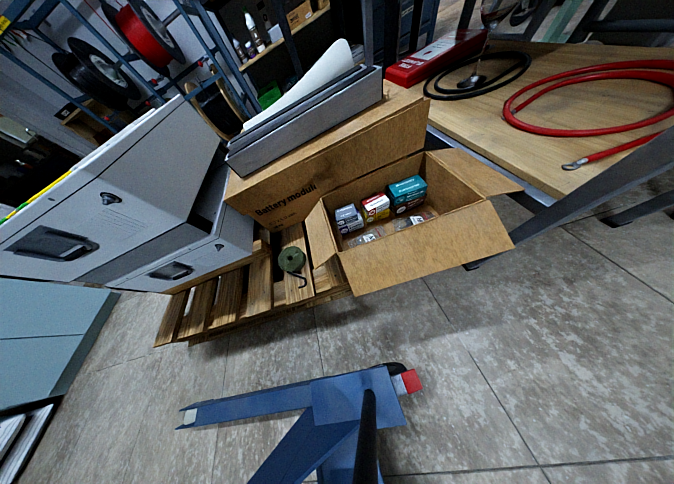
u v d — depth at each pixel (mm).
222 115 1486
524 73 377
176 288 556
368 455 154
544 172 254
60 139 1532
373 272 274
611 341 328
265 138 349
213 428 516
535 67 374
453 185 300
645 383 293
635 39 636
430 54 516
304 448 253
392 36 597
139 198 251
